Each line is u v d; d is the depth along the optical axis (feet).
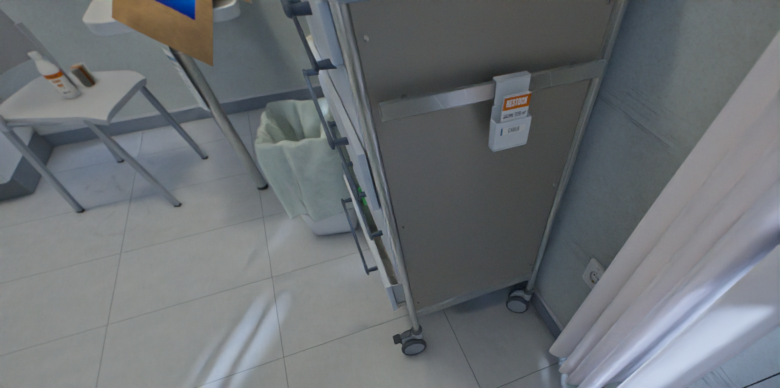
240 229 5.163
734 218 1.280
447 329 4.183
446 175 2.164
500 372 3.867
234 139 4.921
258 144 3.718
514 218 2.794
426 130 1.862
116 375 3.840
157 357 3.965
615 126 2.228
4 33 4.315
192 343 4.069
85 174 5.925
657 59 1.819
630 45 1.936
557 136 2.266
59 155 6.245
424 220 2.407
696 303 1.728
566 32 1.732
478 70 1.712
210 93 4.411
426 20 1.455
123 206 5.455
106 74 4.820
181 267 4.737
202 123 6.879
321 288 4.535
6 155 5.393
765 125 1.052
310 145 3.788
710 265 1.384
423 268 2.853
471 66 1.682
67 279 4.615
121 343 4.068
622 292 1.919
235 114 7.081
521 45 1.696
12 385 3.772
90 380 3.806
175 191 5.668
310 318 4.270
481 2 1.481
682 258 1.489
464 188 2.313
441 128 1.888
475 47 1.619
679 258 1.493
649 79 1.899
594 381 2.625
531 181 2.518
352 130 2.018
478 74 1.728
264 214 5.353
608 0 1.681
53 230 5.145
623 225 2.462
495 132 1.843
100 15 3.183
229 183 5.790
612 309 2.072
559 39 1.747
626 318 1.969
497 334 4.145
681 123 1.816
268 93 7.060
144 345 4.053
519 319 4.266
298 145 3.743
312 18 1.664
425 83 1.661
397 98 1.666
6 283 4.574
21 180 5.493
